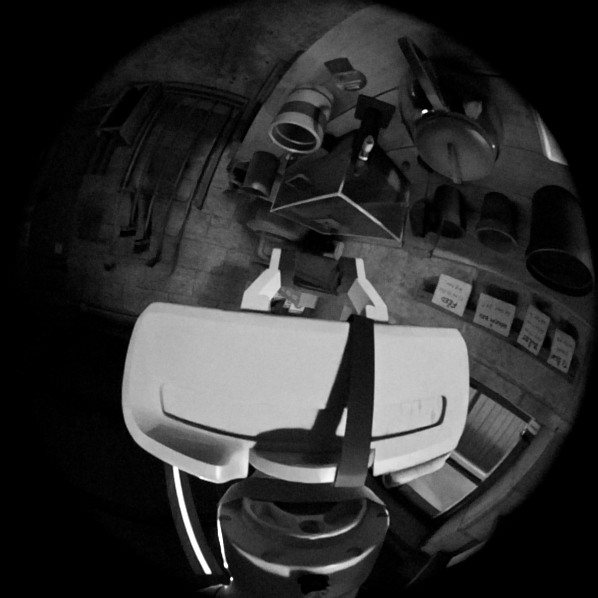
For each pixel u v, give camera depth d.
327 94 0.195
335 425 0.065
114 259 1.014
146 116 0.605
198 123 0.972
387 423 0.066
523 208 0.161
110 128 0.355
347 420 0.056
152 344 0.068
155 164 0.946
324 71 0.145
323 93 0.190
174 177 1.093
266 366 0.071
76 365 0.812
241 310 0.089
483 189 0.236
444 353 0.079
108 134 0.395
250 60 0.429
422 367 0.075
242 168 1.066
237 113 0.967
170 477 0.549
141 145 0.736
